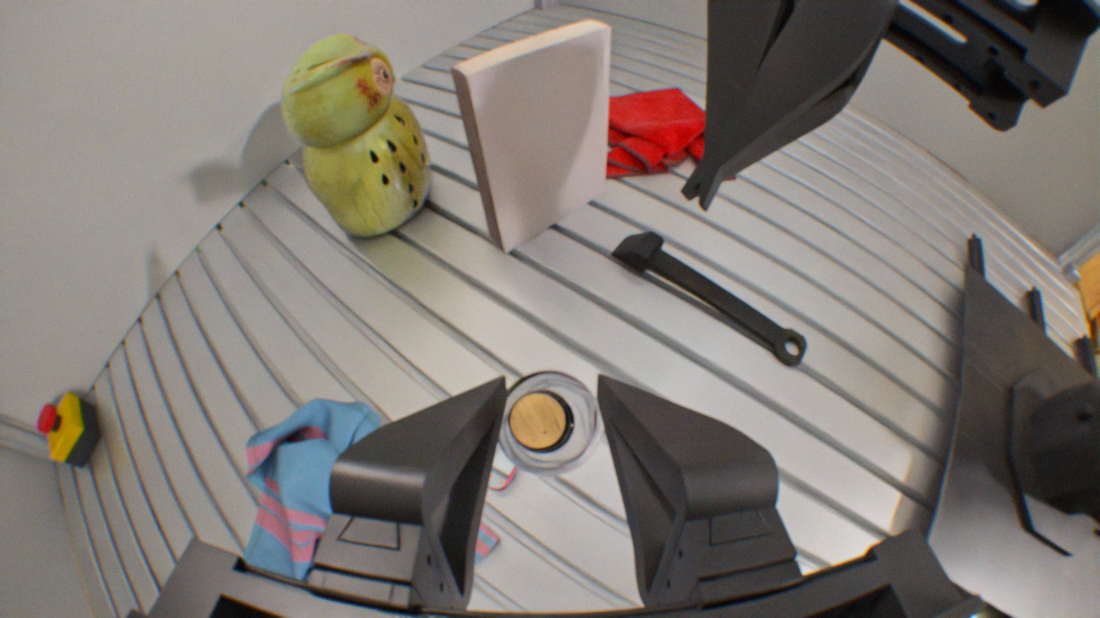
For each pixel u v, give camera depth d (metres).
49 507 0.224
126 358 0.366
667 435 0.085
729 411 0.313
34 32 0.132
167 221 0.388
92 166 0.253
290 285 0.398
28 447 0.235
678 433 0.086
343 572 0.056
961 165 0.462
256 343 0.377
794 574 0.054
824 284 0.369
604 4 0.718
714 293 0.353
